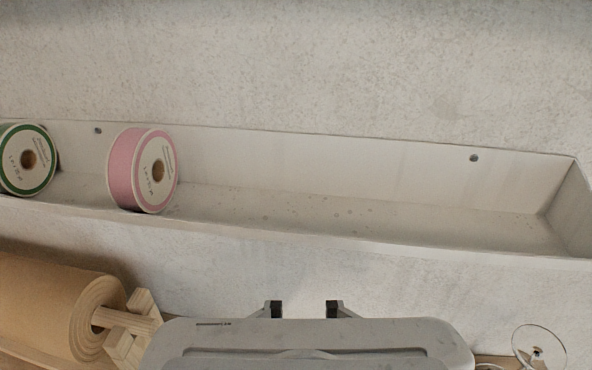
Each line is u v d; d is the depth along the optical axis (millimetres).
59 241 506
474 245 295
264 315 251
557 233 303
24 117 366
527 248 290
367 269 425
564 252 284
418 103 287
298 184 355
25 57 317
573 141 280
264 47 280
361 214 331
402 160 318
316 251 420
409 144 307
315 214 331
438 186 329
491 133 292
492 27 240
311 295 477
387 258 407
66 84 331
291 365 104
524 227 313
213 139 338
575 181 282
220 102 317
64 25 291
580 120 268
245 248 438
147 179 302
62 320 359
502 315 441
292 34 270
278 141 327
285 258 438
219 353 189
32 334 364
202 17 272
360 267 425
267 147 333
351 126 311
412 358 105
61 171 398
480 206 334
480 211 334
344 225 318
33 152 347
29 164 352
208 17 271
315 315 506
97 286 407
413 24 250
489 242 297
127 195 288
